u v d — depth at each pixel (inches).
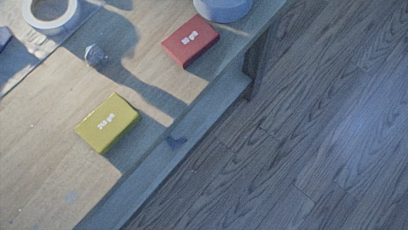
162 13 28.03
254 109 61.23
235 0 26.14
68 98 25.56
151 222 54.87
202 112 50.67
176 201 55.96
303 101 61.82
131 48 26.97
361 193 56.67
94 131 23.75
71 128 24.82
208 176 57.32
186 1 28.43
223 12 26.40
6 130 24.72
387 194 56.66
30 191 23.36
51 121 24.97
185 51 25.83
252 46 44.23
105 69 26.36
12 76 26.05
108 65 26.47
